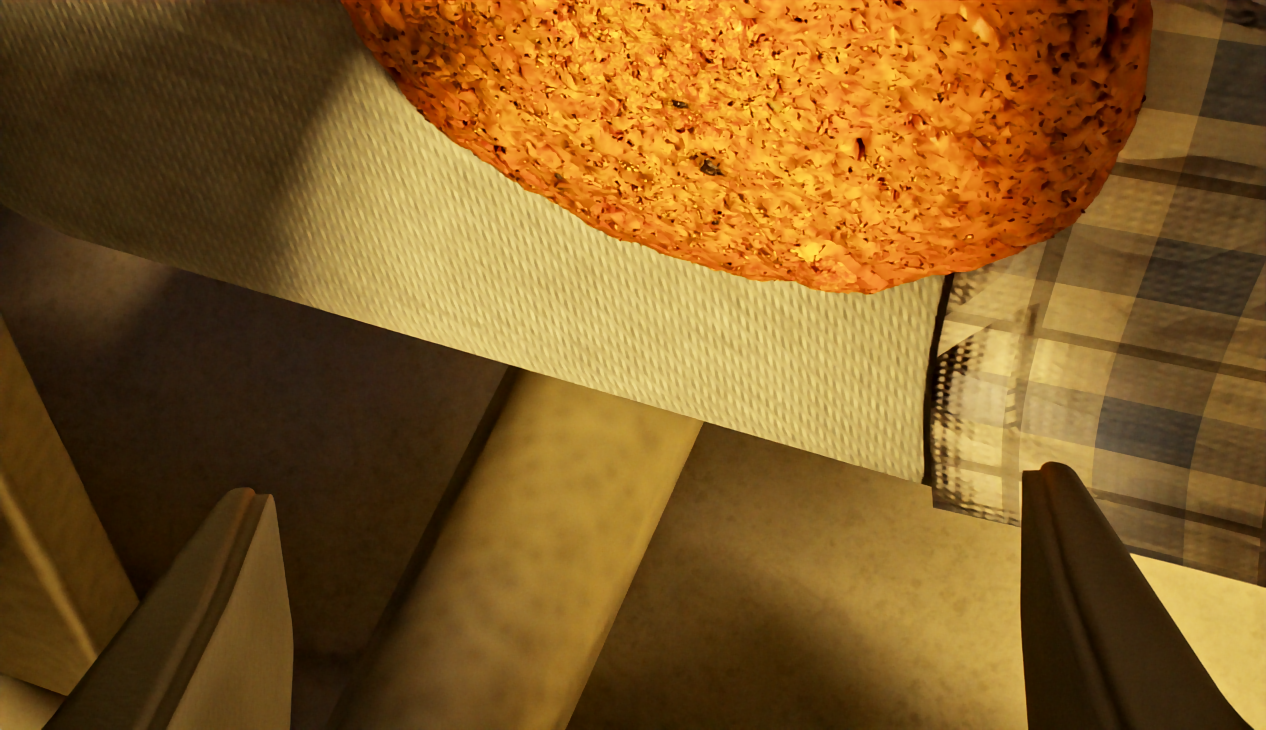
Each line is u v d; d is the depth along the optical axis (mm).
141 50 316
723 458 613
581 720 574
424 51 267
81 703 125
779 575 593
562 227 313
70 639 527
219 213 343
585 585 419
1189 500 307
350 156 318
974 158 249
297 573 602
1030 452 312
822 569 593
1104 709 120
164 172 339
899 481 606
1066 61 233
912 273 271
